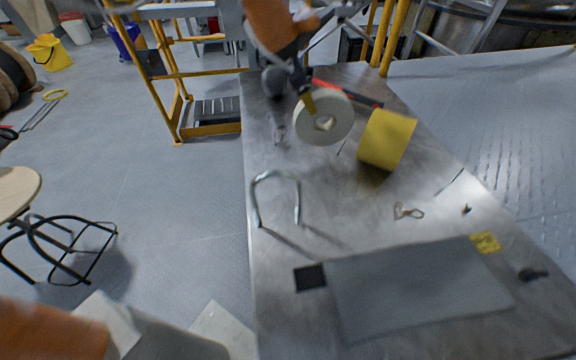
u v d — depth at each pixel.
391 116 0.540
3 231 1.389
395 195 0.561
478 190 0.570
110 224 1.417
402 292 0.411
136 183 1.632
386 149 0.531
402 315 0.386
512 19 1.960
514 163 0.741
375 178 0.598
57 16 3.596
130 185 1.620
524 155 0.765
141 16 1.292
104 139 1.954
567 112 0.928
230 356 0.981
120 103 2.327
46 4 3.425
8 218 0.829
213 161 1.773
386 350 0.363
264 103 0.837
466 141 0.814
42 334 0.278
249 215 0.526
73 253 1.296
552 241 0.565
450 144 0.804
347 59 2.498
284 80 0.809
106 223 1.348
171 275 1.214
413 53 2.640
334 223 0.512
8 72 2.177
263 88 0.822
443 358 0.356
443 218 0.518
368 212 0.530
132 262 1.261
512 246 0.474
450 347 0.365
